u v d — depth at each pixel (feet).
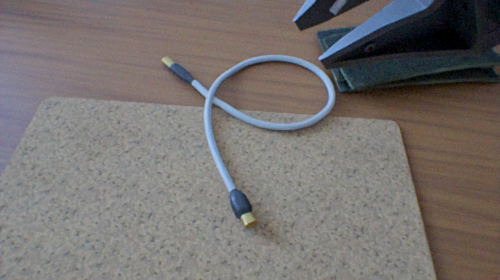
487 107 1.418
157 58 1.476
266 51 1.543
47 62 1.424
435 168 1.229
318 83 1.444
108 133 1.219
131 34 1.556
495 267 1.036
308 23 0.850
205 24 1.629
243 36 1.595
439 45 0.748
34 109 1.280
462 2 0.657
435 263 1.032
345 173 1.178
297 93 1.404
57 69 1.404
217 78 1.428
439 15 0.730
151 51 1.499
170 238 1.015
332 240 1.039
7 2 1.639
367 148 1.245
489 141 1.315
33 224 1.017
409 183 1.170
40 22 1.568
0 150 1.171
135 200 1.078
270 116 1.306
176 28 1.599
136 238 1.010
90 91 1.346
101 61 1.445
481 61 1.452
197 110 1.303
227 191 1.113
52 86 1.350
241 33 1.606
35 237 0.996
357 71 1.393
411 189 1.157
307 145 1.237
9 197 1.061
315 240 1.036
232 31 1.611
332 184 1.150
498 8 0.635
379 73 1.381
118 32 1.559
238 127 1.267
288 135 1.258
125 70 1.423
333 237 1.045
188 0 1.731
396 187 1.158
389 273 0.993
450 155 1.266
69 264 0.958
